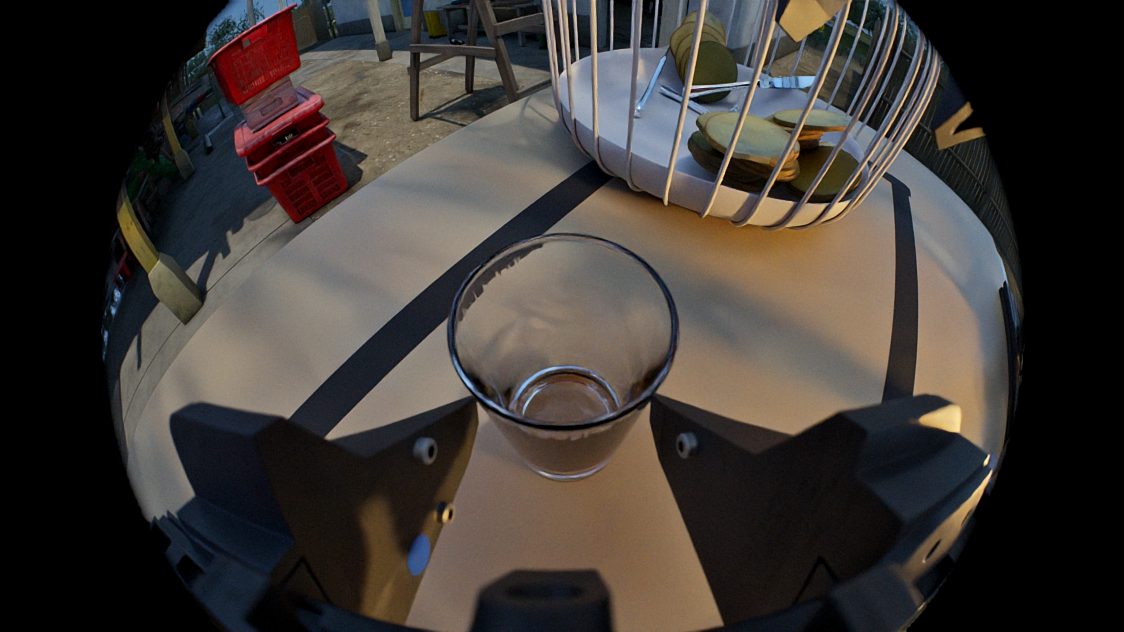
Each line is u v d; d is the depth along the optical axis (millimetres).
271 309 246
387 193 322
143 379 939
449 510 79
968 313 230
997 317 224
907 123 146
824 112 259
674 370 212
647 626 134
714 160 263
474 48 1264
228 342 228
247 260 1317
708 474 70
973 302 238
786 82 354
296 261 276
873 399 192
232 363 217
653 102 400
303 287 257
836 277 253
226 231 1477
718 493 65
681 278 252
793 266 259
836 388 200
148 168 1436
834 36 106
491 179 324
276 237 1389
